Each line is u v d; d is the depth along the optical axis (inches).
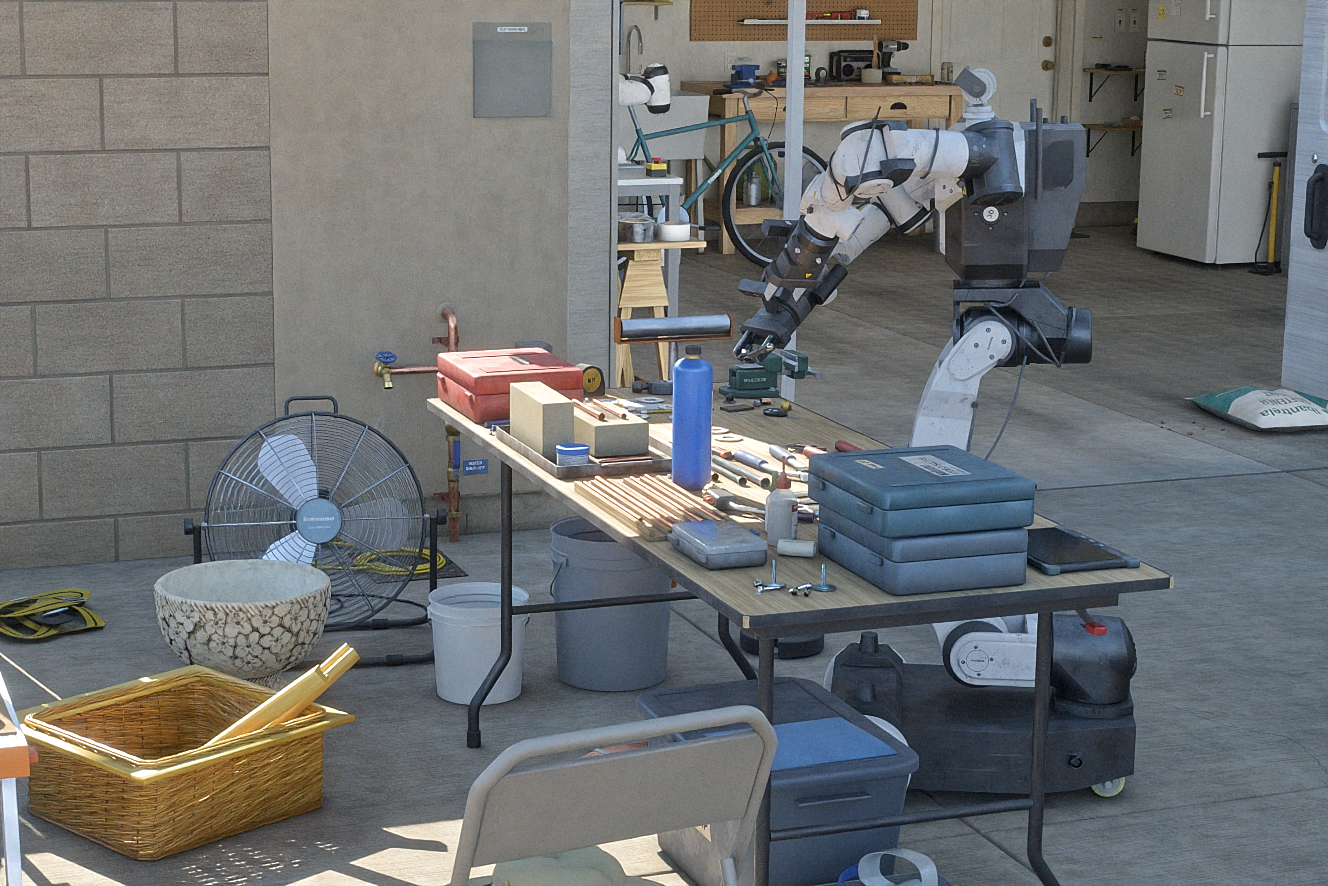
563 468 183.12
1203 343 424.40
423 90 274.48
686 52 543.32
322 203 273.01
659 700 187.57
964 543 153.15
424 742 213.68
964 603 152.60
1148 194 533.48
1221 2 503.25
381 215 275.63
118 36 261.73
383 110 273.34
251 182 269.85
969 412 198.93
